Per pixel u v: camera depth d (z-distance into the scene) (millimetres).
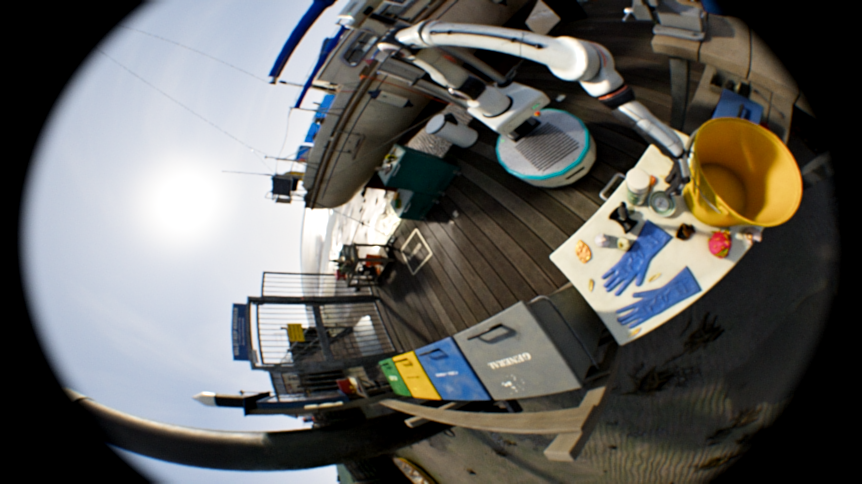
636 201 320
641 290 324
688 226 210
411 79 533
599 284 444
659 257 293
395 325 2558
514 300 1231
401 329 2416
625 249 370
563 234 1013
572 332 451
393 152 1582
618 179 711
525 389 371
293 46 797
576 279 512
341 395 977
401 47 207
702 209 142
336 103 1499
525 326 449
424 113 2000
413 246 2315
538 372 367
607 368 293
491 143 1480
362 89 1260
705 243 165
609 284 413
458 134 1502
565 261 554
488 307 1396
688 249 213
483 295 1453
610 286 407
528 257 1197
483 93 507
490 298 1396
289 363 1440
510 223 1331
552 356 356
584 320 554
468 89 467
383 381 3207
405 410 617
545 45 92
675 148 94
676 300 216
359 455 362
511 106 541
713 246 126
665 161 247
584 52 68
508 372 441
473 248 1592
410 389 865
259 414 406
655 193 292
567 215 994
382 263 2771
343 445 407
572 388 266
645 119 104
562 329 443
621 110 124
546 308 504
